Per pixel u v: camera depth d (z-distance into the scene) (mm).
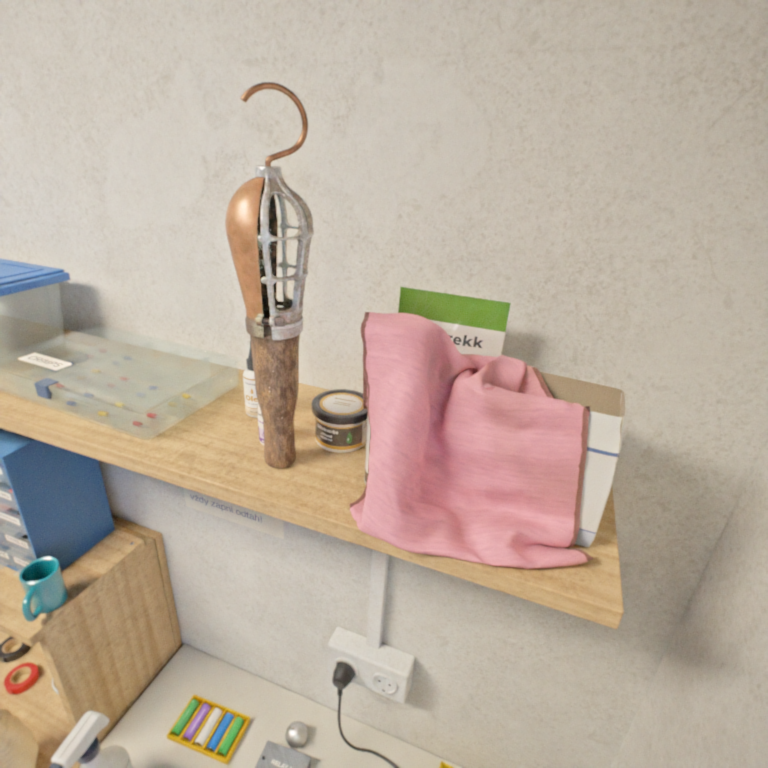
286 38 525
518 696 796
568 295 525
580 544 433
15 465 733
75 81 640
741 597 493
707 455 539
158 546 974
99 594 855
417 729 931
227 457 525
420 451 421
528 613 720
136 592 943
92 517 890
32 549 791
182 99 596
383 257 583
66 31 616
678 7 405
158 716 973
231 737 928
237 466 512
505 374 446
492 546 413
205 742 932
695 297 484
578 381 444
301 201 418
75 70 633
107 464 953
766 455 504
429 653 833
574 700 755
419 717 914
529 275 532
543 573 403
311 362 682
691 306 488
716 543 575
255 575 923
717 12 398
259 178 392
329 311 639
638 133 448
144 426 558
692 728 537
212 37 553
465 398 425
